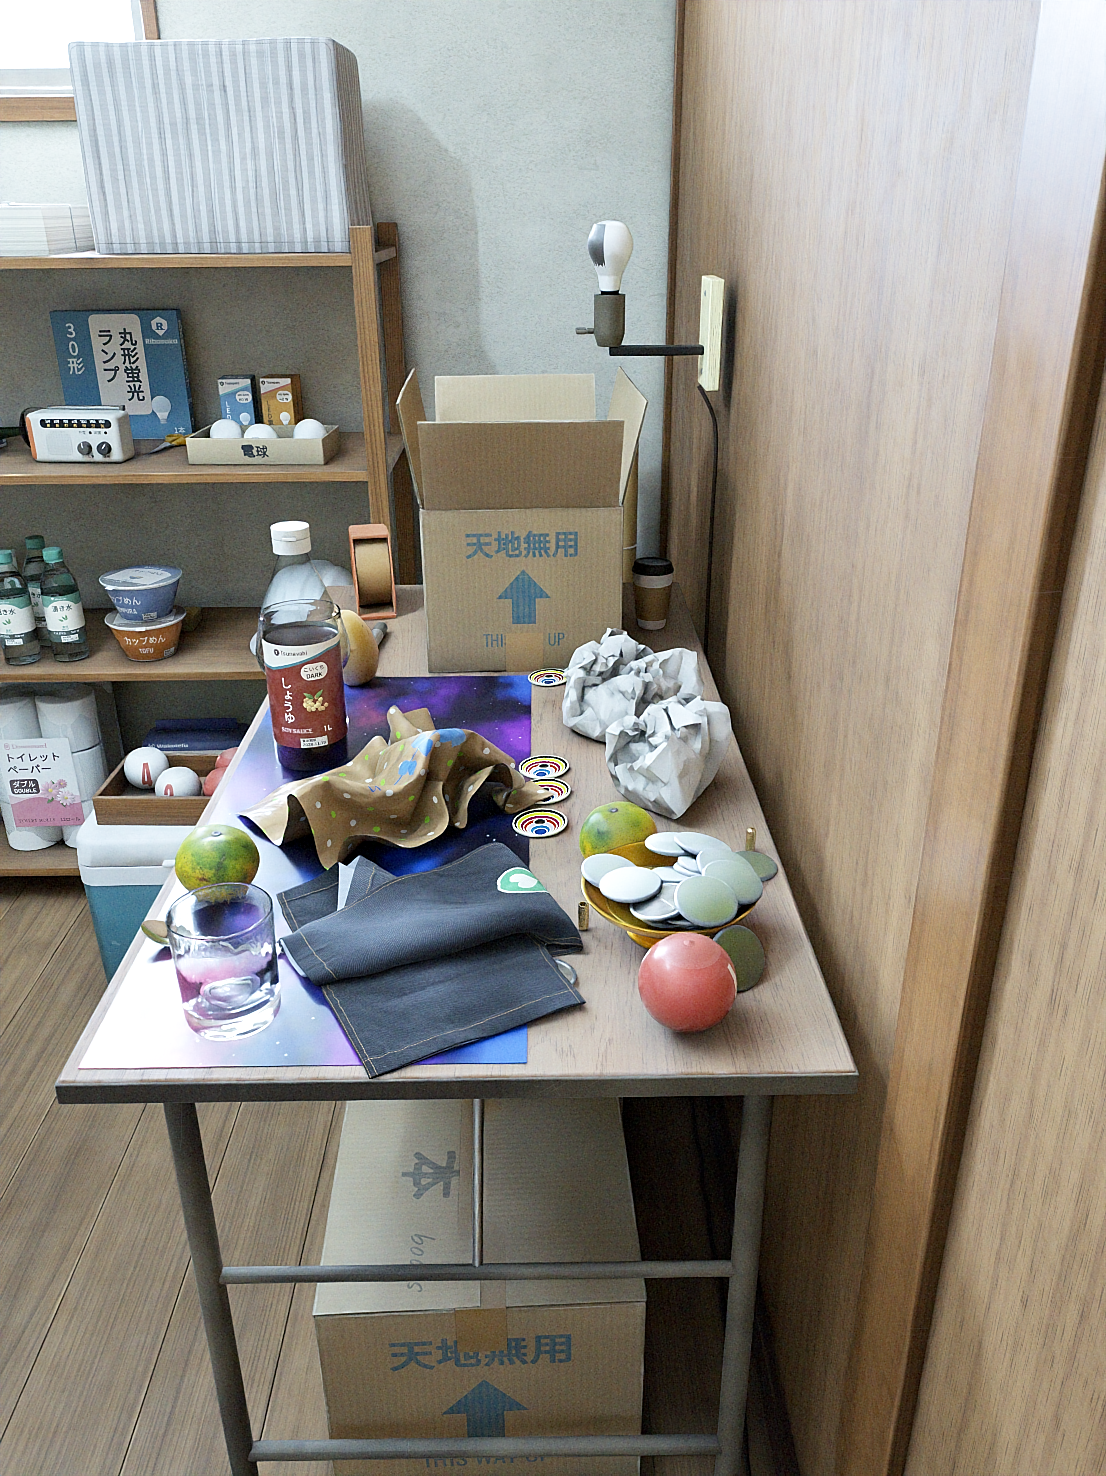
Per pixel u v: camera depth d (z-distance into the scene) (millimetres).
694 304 2130
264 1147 1893
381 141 2319
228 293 2433
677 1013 928
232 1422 1214
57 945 2412
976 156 755
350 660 1620
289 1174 1840
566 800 1343
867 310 1009
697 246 2081
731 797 1347
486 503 1603
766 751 1490
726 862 1083
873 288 990
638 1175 1832
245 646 2448
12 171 2334
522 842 1254
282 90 1972
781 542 1382
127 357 2400
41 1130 1931
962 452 786
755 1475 1401
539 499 1602
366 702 1608
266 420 2412
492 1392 1315
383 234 2336
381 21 2235
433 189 2356
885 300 956
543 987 1006
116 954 2167
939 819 791
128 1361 1545
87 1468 1415
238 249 2075
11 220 2021
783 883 1177
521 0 2223
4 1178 1837
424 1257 1321
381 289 2379
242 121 1996
